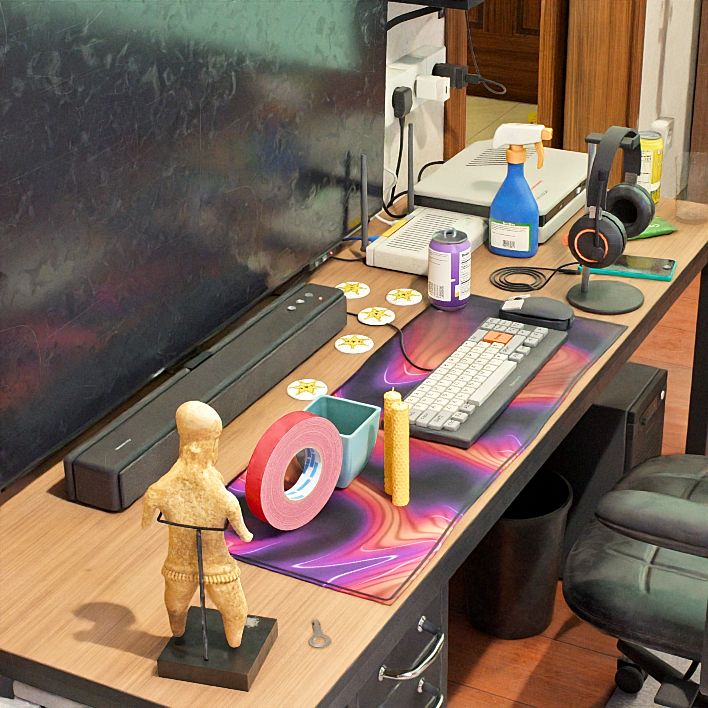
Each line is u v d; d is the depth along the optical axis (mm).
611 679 2782
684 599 2194
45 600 1804
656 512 2014
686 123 4609
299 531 1917
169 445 2023
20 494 2011
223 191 2223
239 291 2329
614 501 2049
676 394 3716
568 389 2229
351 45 2469
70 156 1886
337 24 2412
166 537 1916
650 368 2964
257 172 2296
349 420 2033
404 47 2849
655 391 2909
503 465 2047
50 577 1845
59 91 1839
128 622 1764
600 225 2356
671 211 2830
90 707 1775
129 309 2077
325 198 2509
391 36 2794
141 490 1984
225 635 1702
